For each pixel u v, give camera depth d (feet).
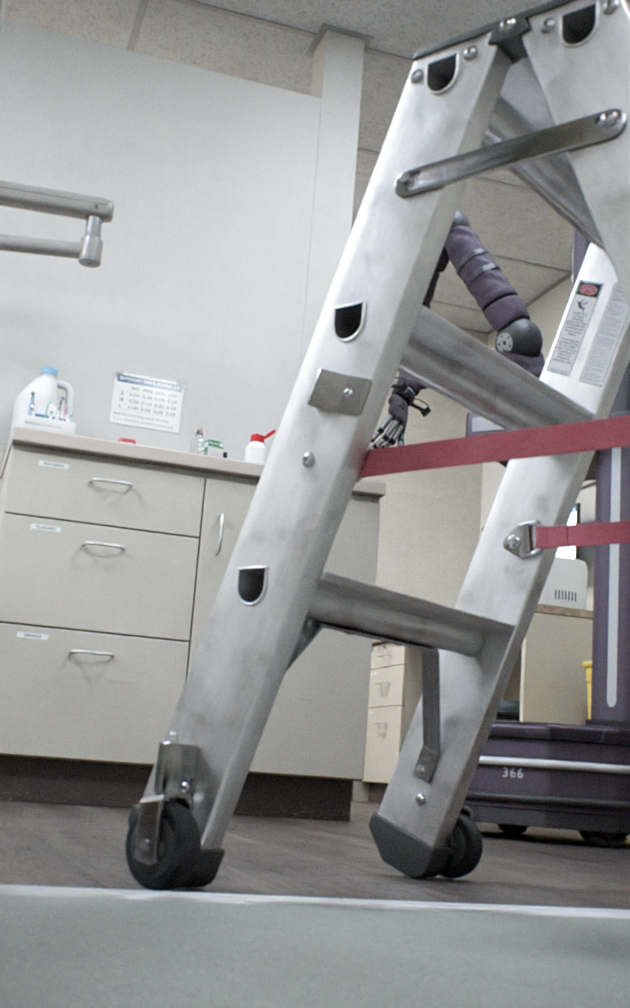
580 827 8.302
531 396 4.224
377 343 3.496
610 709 8.756
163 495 9.575
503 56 3.495
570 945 2.870
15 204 10.002
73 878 3.628
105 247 11.300
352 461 3.514
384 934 2.822
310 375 3.632
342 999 1.964
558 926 3.255
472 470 20.068
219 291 11.591
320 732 9.635
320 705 9.677
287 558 3.532
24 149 11.219
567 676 13.981
